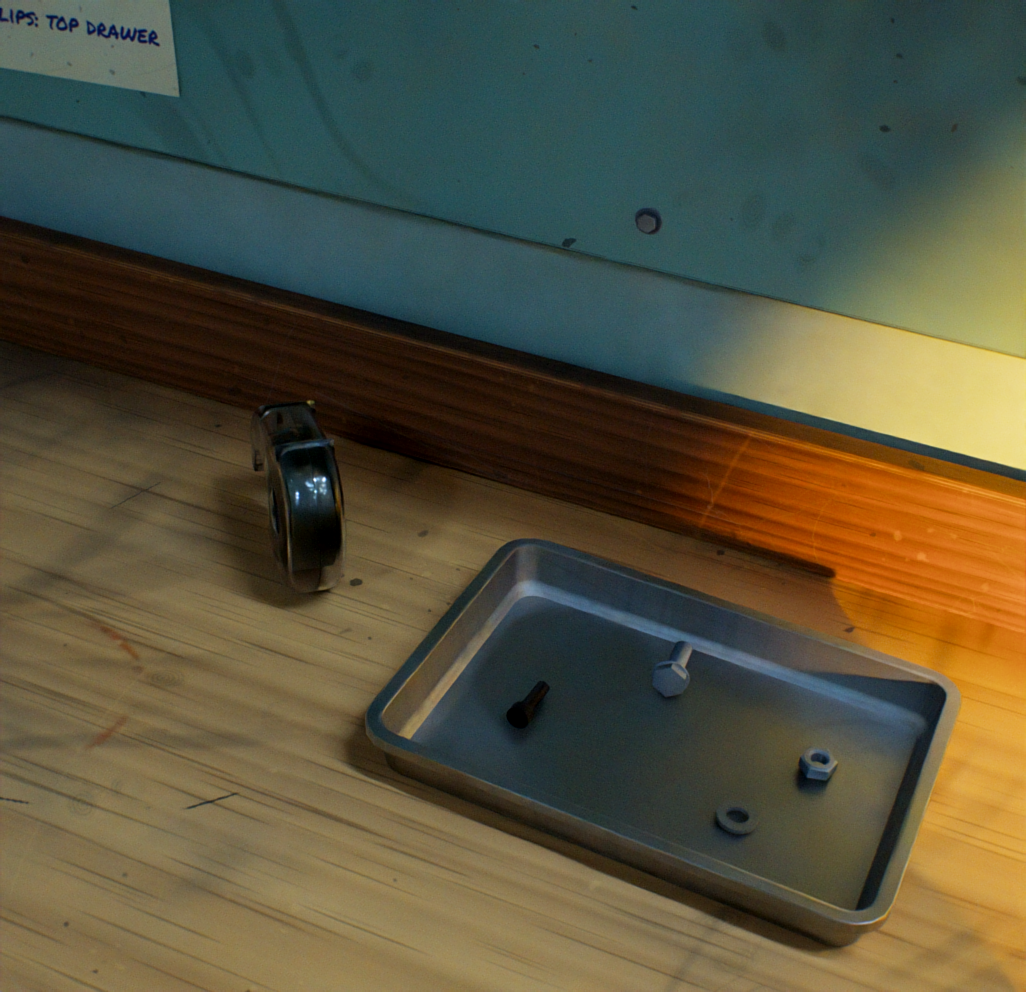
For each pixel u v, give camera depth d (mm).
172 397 807
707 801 587
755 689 642
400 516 732
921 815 558
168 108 729
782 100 610
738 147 627
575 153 658
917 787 569
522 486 754
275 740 603
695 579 706
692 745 612
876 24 580
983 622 693
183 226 789
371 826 570
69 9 720
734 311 690
